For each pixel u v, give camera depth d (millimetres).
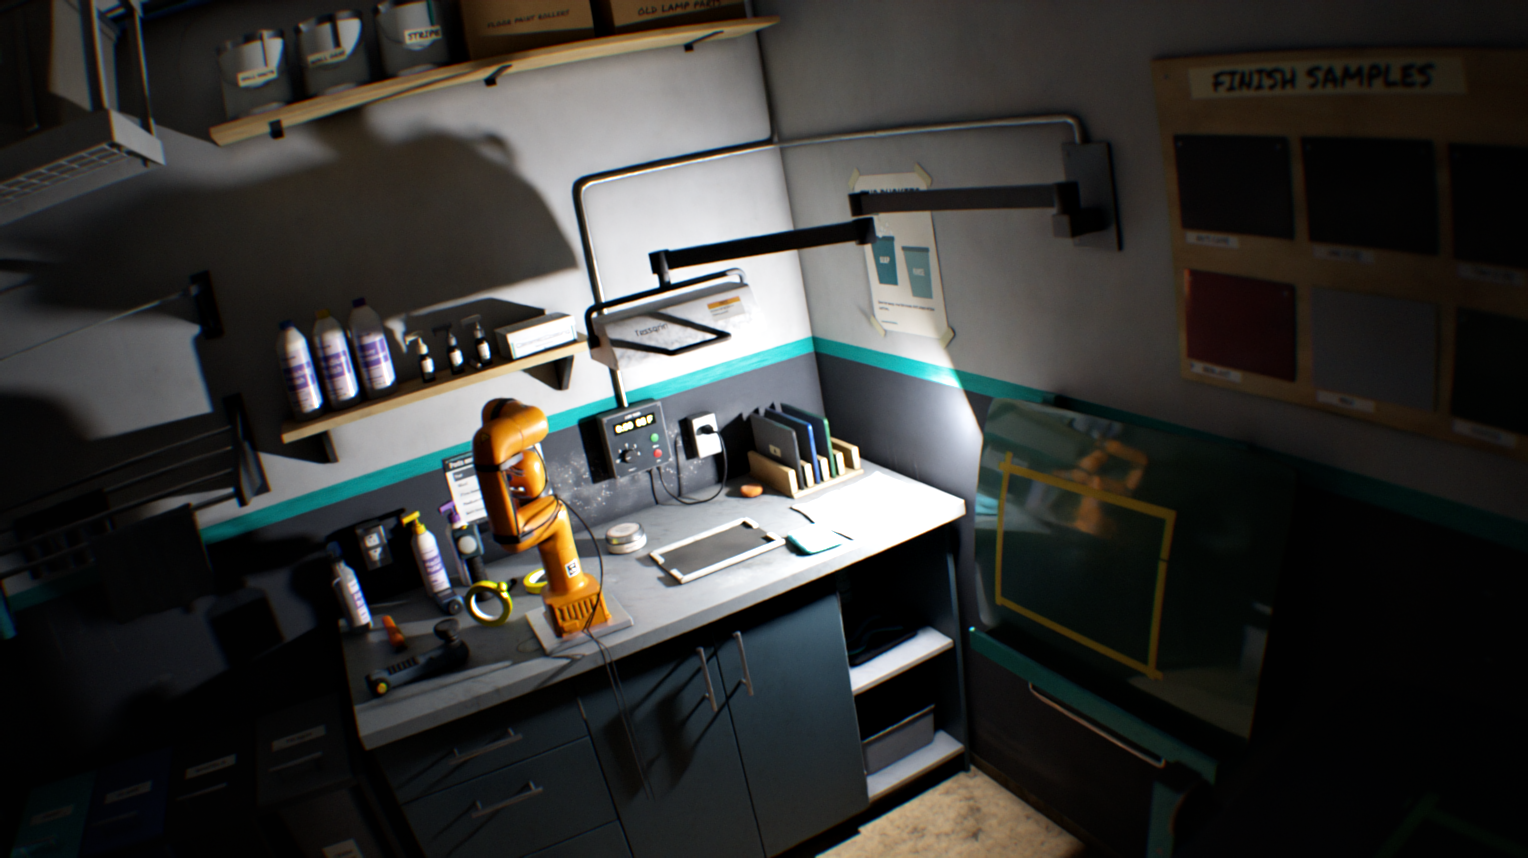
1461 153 935
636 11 2070
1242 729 1418
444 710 1761
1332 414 1282
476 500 2370
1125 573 1632
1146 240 1541
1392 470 1198
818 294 2637
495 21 1935
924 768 2506
